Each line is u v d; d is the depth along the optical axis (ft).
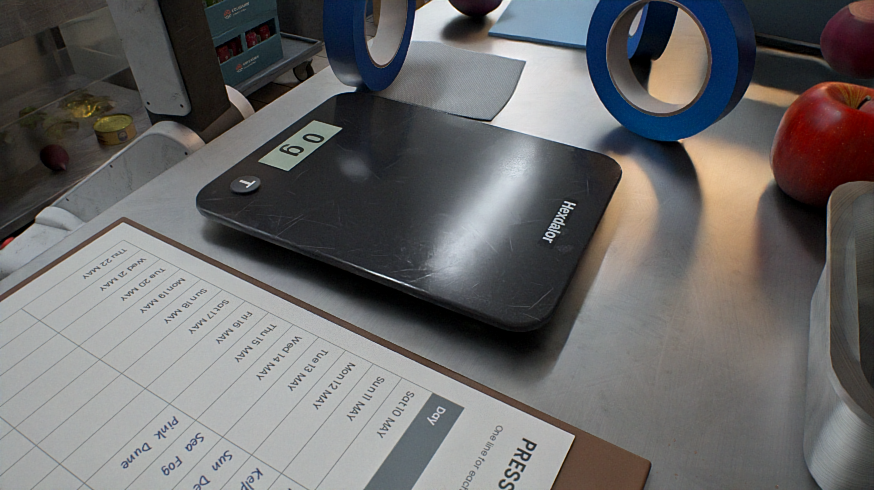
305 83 1.676
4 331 0.947
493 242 1.071
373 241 1.068
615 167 1.264
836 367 0.671
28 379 0.877
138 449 0.796
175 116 3.381
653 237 1.183
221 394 0.867
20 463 0.774
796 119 1.211
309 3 8.797
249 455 0.794
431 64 1.775
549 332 0.991
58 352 0.918
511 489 0.764
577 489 0.769
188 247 1.120
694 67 1.807
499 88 1.658
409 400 0.866
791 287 1.080
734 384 0.914
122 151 3.447
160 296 1.015
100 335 0.946
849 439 0.694
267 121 1.510
